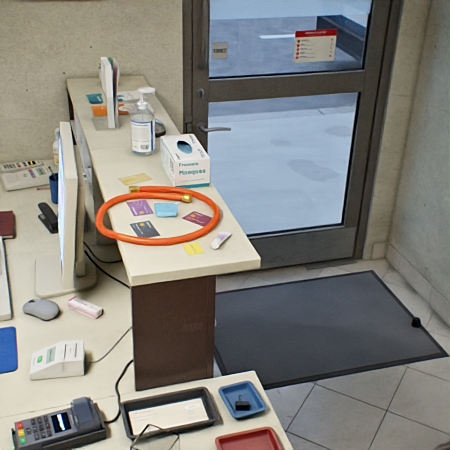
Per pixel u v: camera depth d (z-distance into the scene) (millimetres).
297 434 2602
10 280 2115
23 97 2774
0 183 2700
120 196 1844
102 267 2196
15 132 2830
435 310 3326
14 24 2637
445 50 3035
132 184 1951
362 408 2735
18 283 2102
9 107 2776
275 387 2816
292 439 2579
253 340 3073
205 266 1589
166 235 1704
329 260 3700
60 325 1928
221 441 1561
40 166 2755
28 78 2744
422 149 3289
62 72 2772
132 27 2769
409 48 3187
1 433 1578
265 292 3408
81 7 2678
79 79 2779
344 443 2573
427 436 2622
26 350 1831
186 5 2811
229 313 3244
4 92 2743
